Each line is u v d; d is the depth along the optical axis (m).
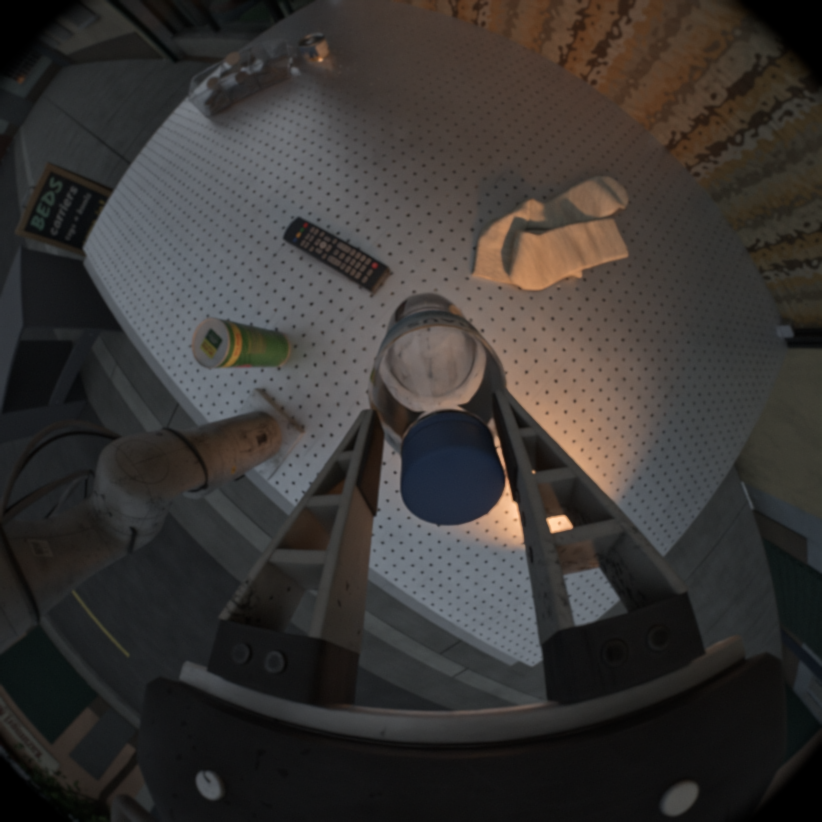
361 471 0.077
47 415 1.157
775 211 0.239
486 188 0.444
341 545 0.059
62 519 0.158
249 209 0.477
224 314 0.511
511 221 0.423
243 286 0.500
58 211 0.738
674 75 0.193
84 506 0.194
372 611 1.480
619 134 0.389
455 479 0.076
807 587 0.691
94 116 1.097
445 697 1.576
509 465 0.073
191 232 0.491
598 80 0.340
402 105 0.423
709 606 1.345
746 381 0.440
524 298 0.469
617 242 0.429
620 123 0.384
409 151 0.441
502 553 0.536
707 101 0.187
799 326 0.348
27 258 0.629
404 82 0.411
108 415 1.466
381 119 0.432
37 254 0.696
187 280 0.506
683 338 0.448
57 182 0.618
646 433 0.482
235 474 0.387
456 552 0.542
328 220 0.473
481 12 0.305
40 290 0.727
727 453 0.468
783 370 0.544
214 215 0.482
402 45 0.387
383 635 1.504
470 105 0.413
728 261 0.404
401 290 0.483
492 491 0.078
